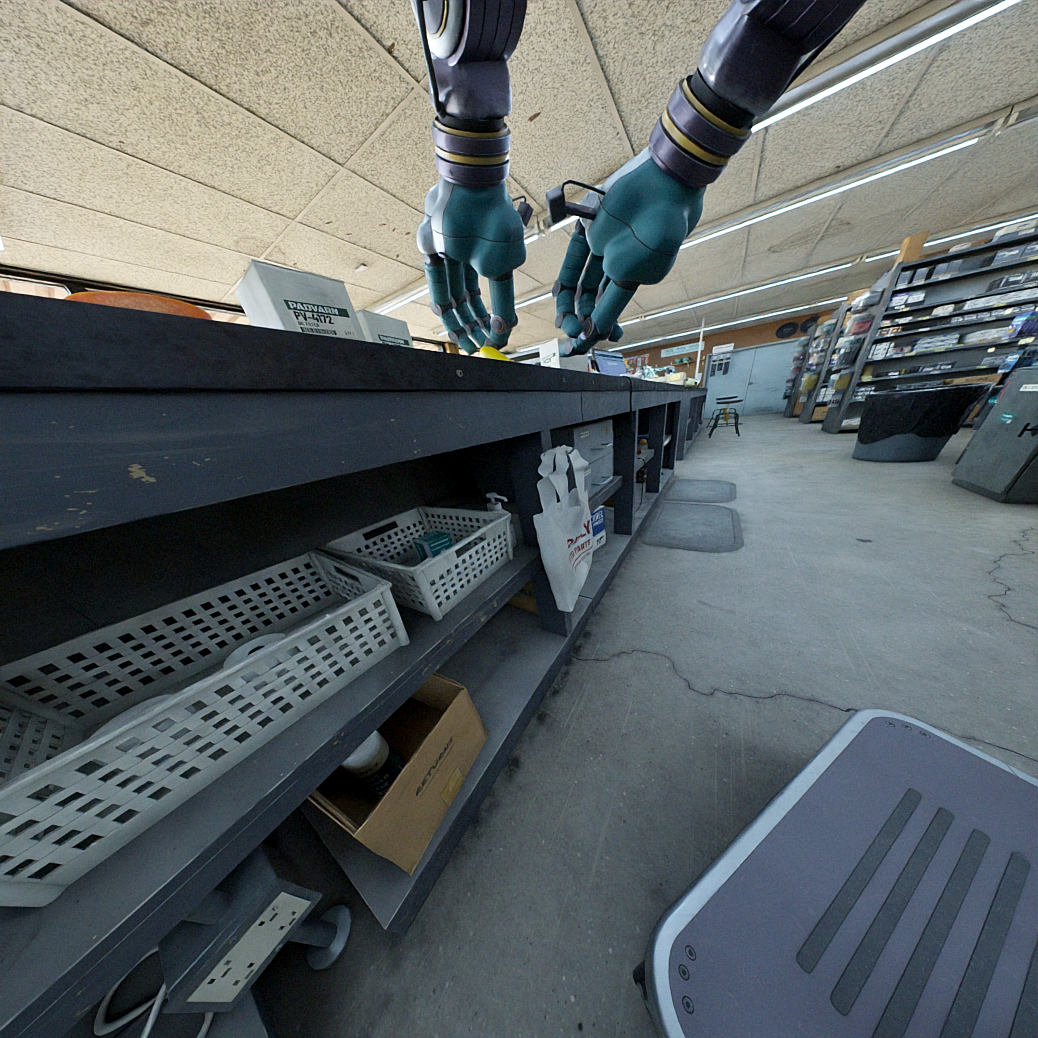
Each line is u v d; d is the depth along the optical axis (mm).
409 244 2278
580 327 428
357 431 266
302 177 1589
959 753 382
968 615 856
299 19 994
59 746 323
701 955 266
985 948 253
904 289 3158
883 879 294
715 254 3063
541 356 747
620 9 1067
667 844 487
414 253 2404
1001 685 663
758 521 1614
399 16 1016
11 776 264
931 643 784
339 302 315
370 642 398
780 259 3380
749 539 1434
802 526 1499
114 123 1232
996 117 1709
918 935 263
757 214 2321
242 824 262
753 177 2000
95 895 224
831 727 623
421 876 440
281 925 333
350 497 960
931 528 1337
